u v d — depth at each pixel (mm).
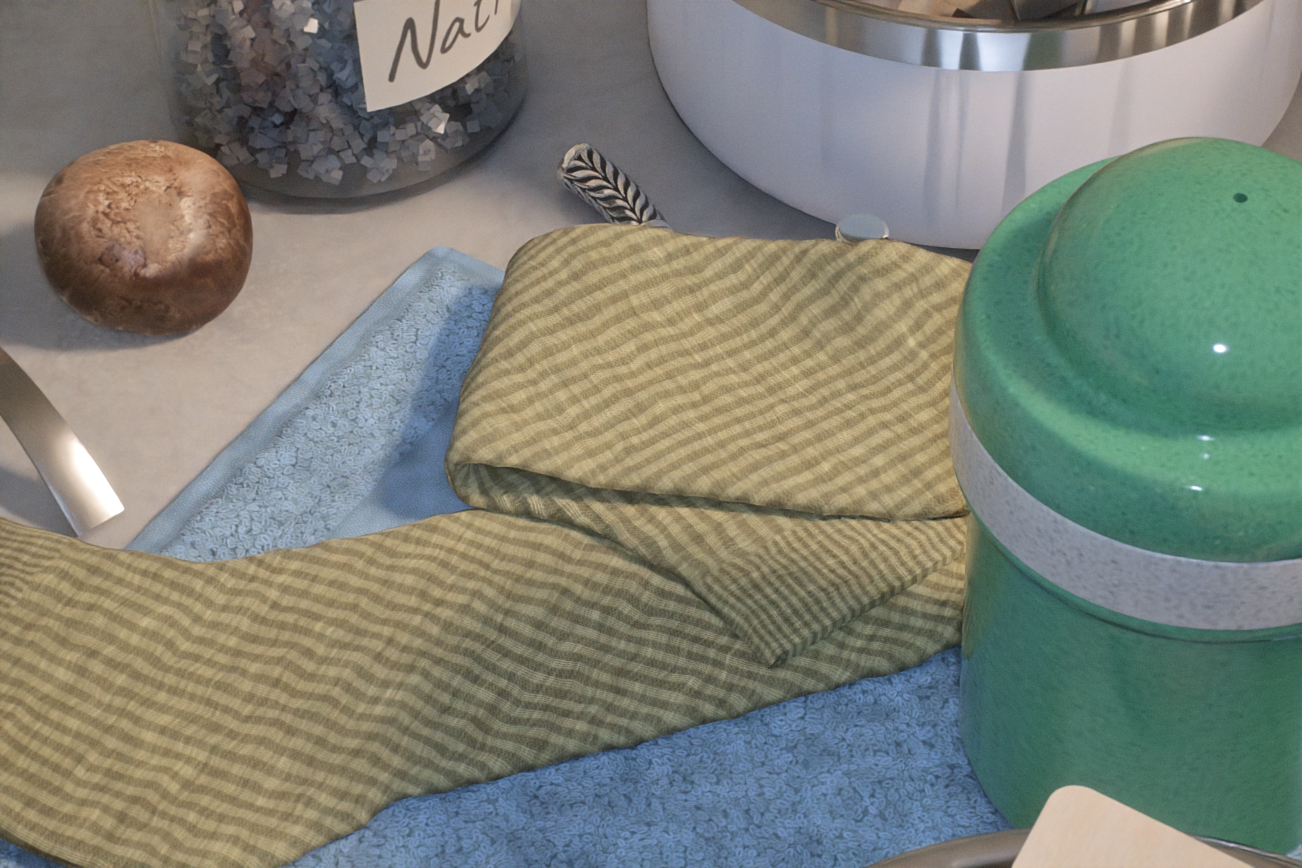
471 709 580
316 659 589
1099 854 420
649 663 588
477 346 660
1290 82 689
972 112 641
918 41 629
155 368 664
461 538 613
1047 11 656
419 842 565
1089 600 479
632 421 618
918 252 633
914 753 576
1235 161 472
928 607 596
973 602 525
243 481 633
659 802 570
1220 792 516
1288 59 678
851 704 585
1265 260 457
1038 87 635
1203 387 455
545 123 719
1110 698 501
